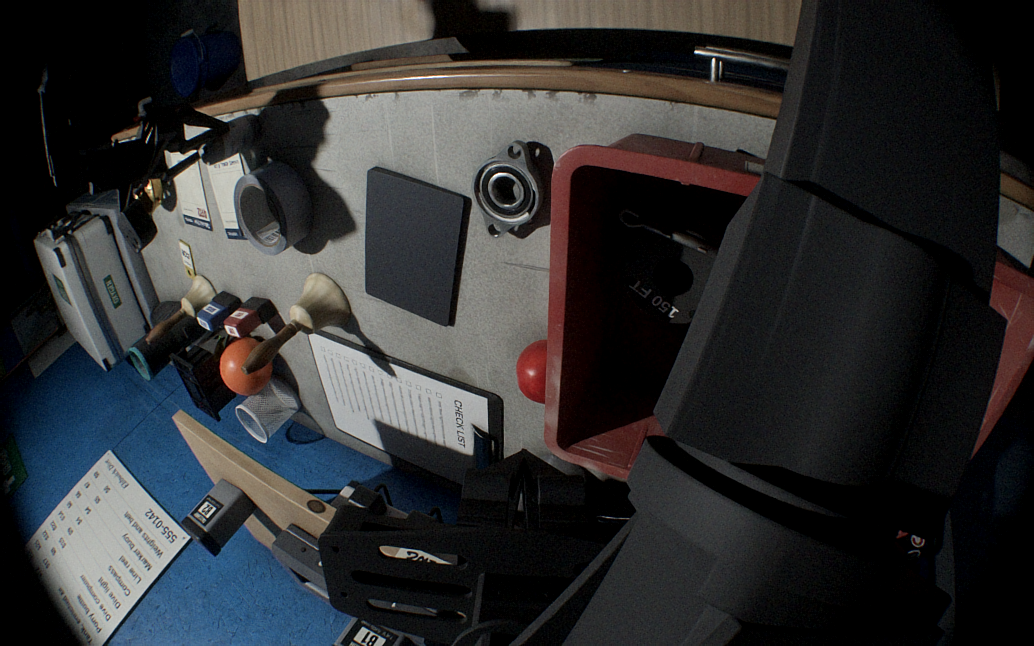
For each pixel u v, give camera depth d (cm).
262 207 57.3
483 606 14.3
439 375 61.0
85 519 62.2
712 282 7.0
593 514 64.8
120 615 48.0
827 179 5.3
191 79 155.1
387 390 67.5
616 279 43.1
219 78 157.5
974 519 62.2
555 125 38.0
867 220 5.2
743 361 5.2
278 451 83.4
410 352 61.4
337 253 57.2
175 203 69.3
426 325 57.4
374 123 44.8
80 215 83.2
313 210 55.0
